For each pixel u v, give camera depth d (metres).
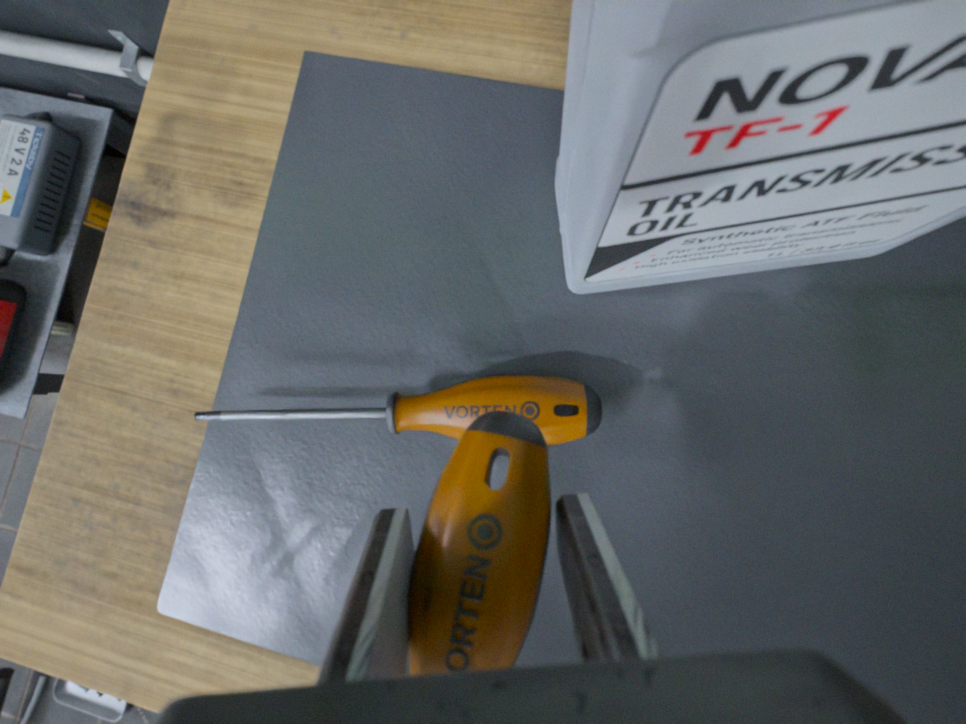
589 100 0.116
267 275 0.257
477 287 0.243
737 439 0.222
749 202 0.135
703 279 0.229
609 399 0.230
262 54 0.269
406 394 0.242
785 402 0.221
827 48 0.075
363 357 0.247
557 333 0.236
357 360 0.247
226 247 0.262
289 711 0.066
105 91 0.598
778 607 0.214
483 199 0.246
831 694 0.062
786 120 0.094
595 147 0.115
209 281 0.262
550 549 0.228
